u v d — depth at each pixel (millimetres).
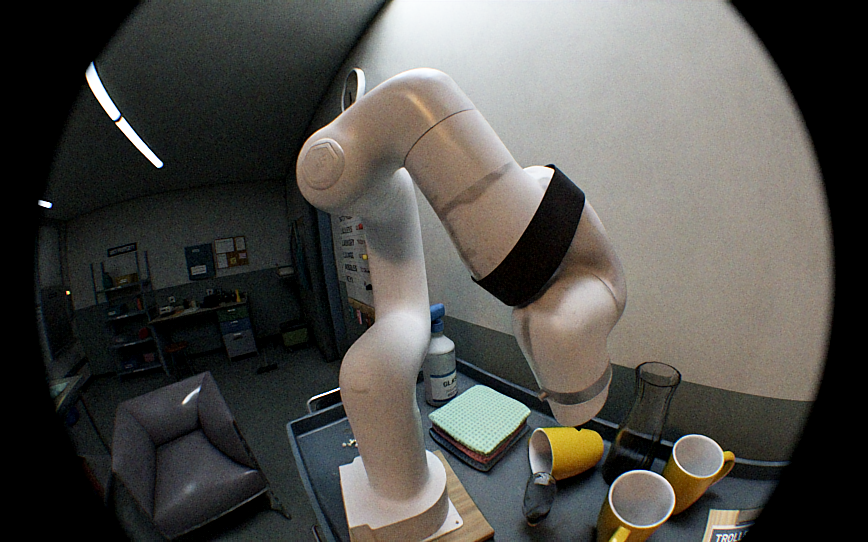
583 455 302
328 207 198
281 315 3669
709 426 259
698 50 175
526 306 201
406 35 720
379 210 256
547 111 438
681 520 159
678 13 163
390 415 220
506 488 330
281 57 999
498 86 509
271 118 1654
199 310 2535
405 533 227
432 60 653
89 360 1501
